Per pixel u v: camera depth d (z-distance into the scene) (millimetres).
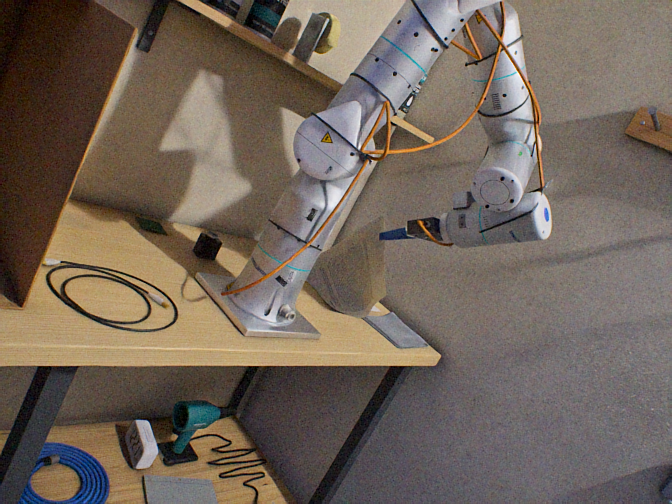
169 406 1756
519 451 1341
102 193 1264
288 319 1104
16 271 807
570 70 1411
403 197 1691
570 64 1414
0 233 878
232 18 1120
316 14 1282
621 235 1269
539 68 1468
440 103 1658
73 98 772
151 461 1512
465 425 1442
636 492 1169
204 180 1414
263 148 1478
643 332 1209
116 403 1612
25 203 827
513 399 1371
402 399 1579
